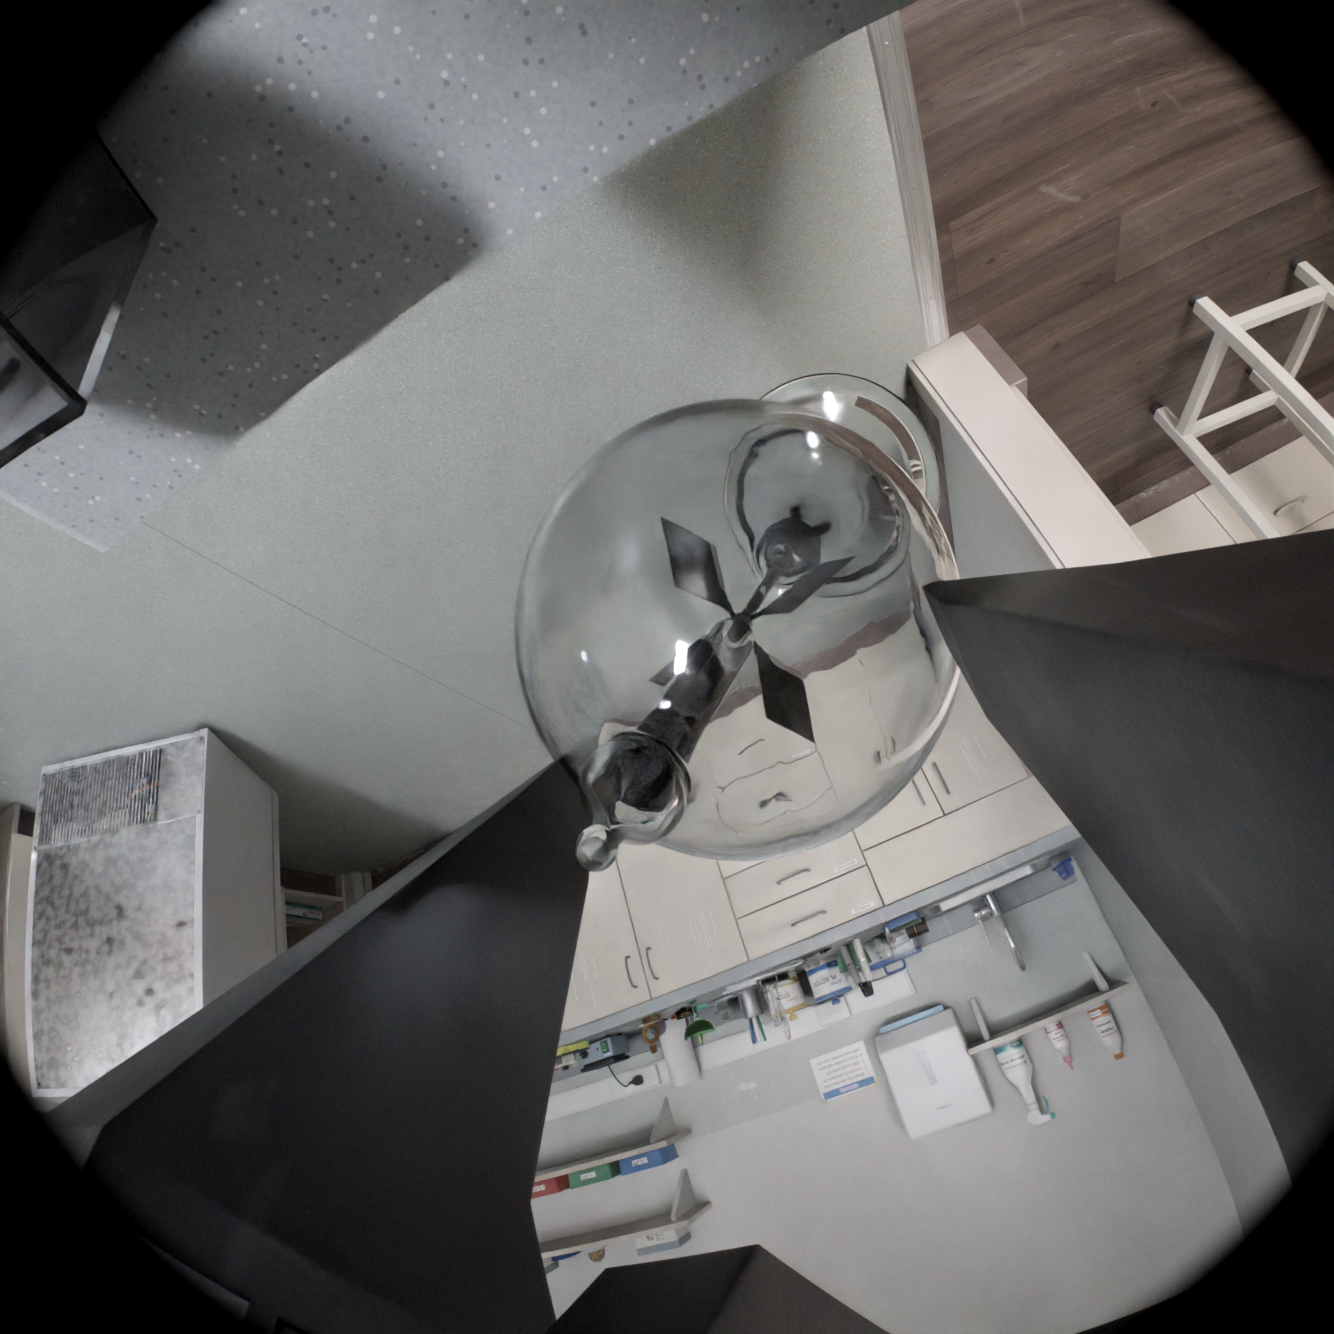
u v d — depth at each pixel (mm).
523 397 1257
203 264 161
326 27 129
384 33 134
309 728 1893
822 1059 2407
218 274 164
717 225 1098
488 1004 79
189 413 192
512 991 83
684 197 1044
